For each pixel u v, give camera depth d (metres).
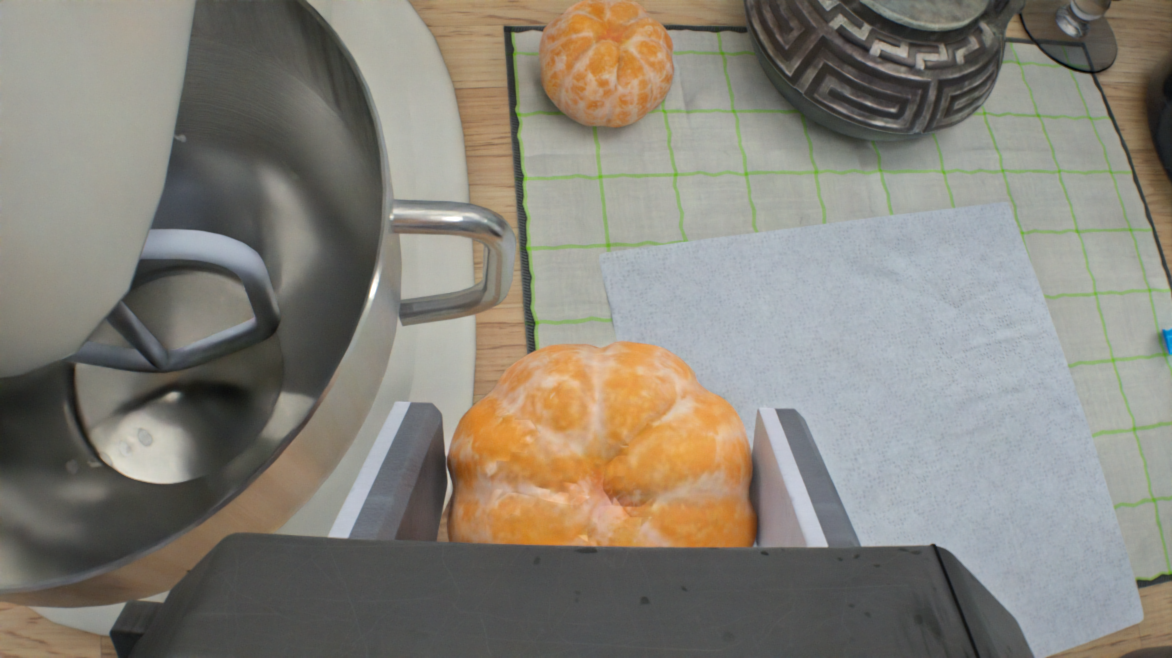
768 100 0.496
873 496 0.422
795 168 0.482
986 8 0.429
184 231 0.249
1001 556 0.419
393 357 0.381
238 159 0.350
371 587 0.103
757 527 0.169
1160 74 0.518
